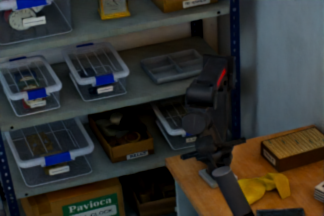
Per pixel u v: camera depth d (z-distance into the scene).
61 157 3.097
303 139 2.586
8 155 3.368
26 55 3.286
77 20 2.936
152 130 3.430
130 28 2.866
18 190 3.157
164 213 3.452
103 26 2.876
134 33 3.357
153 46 3.373
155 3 2.980
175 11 2.927
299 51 2.742
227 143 2.158
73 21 2.932
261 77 3.121
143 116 3.529
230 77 2.349
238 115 3.204
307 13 2.612
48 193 3.302
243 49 3.224
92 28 2.870
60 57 3.331
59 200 3.261
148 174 3.451
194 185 2.526
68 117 3.007
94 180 3.203
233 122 3.217
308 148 2.538
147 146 3.243
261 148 2.608
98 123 3.438
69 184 3.182
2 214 3.696
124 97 3.048
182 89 3.068
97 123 3.440
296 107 2.881
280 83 2.962
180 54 3.265
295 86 2.844
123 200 3.567
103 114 3.485
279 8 2.805
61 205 3.278
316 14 2.554
